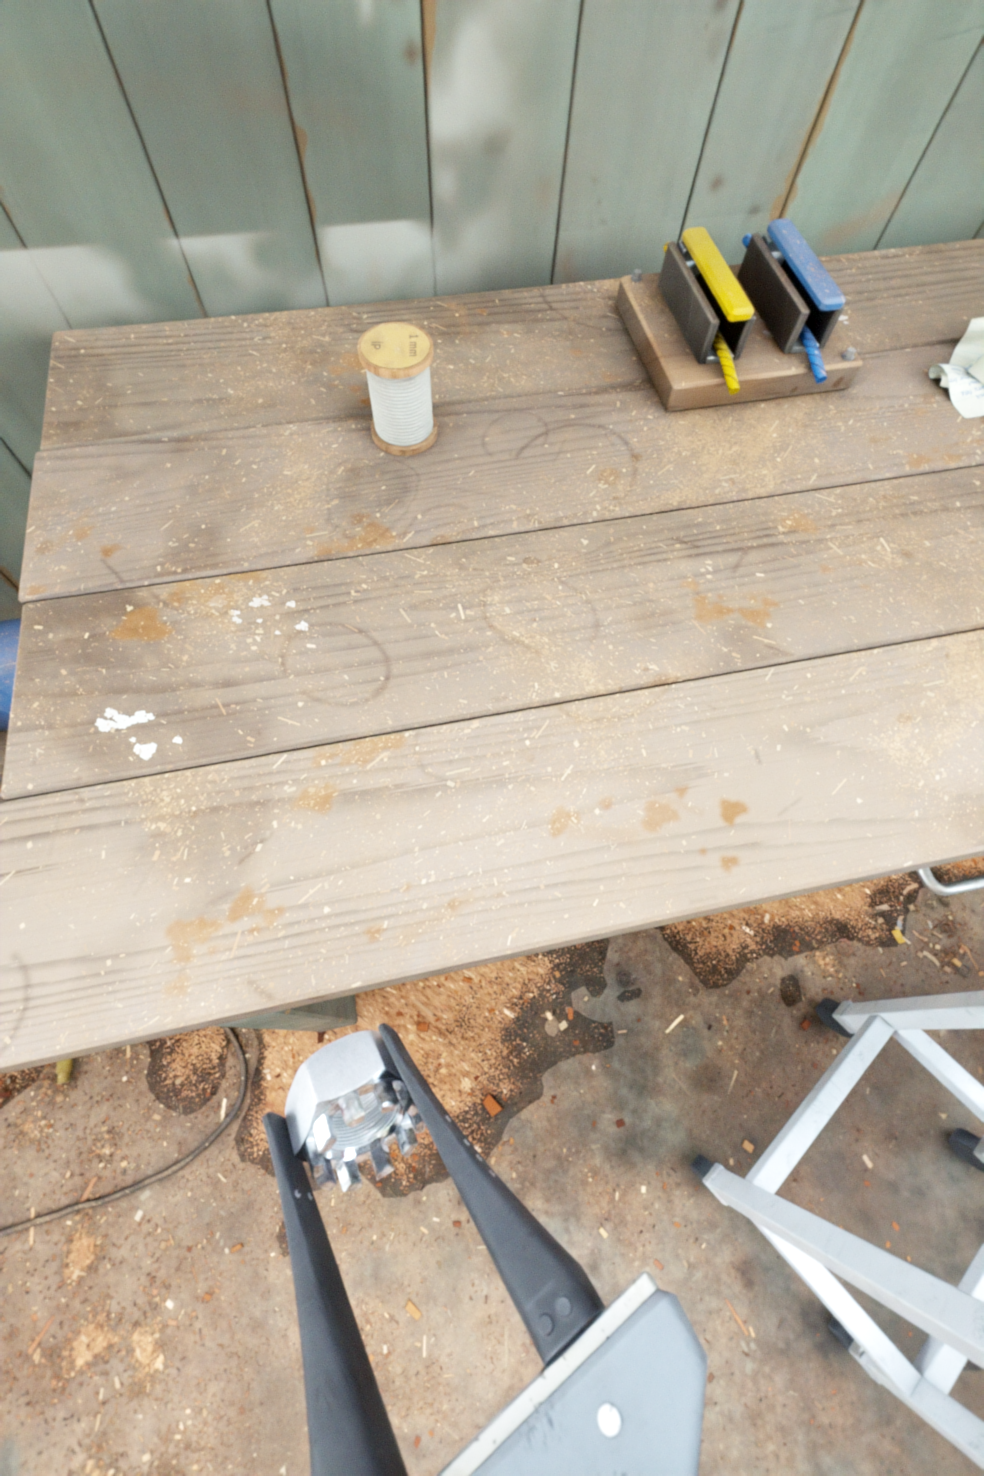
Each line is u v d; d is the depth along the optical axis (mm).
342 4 541
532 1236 198
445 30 567
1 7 507
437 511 580
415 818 455
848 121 692
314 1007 848
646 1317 175
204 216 646
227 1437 942
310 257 696
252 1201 1060
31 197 608
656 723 494
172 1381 966
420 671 508
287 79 572
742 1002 1213
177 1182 1069
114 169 602
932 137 725
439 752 478
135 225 642
